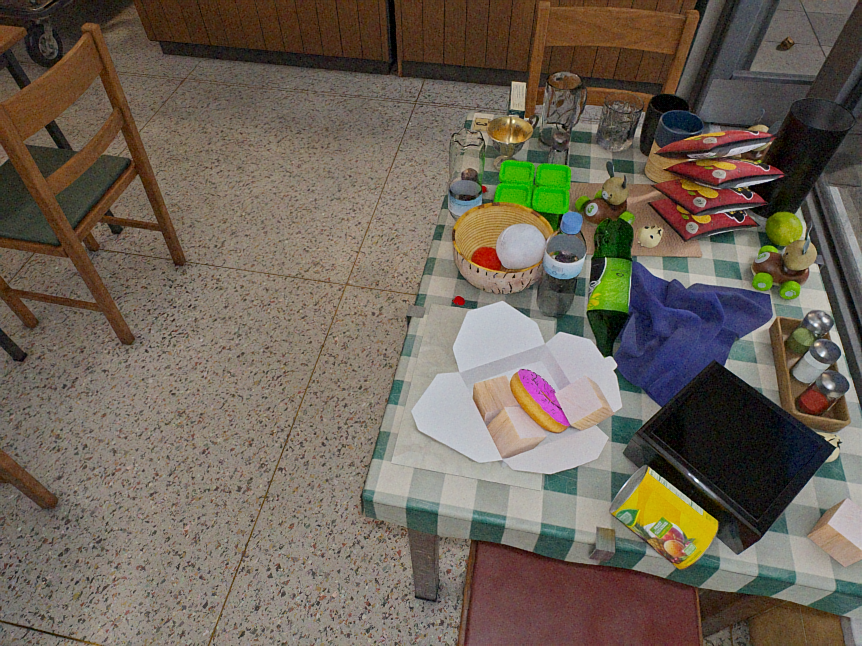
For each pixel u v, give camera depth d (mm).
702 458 723
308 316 1932
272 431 1670
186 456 1625
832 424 803
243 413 1707
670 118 1120
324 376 1784
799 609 1150
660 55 2522
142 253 2126
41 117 1292
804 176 1005
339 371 1795
